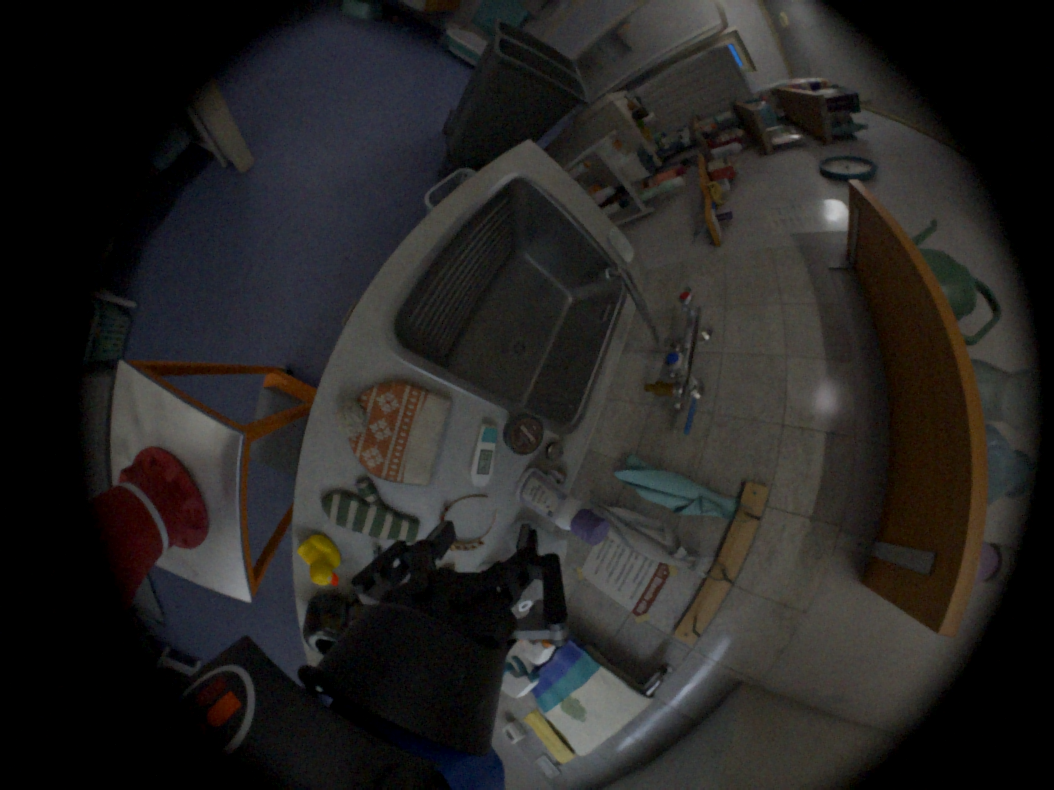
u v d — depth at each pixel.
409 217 0.818
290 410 0.317
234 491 0.111
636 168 0.647
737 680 0.124
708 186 0.462
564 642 0.077
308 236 0.486
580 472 0.585
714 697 0.124
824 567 0.138
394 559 0.110
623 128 0.676
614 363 0.638
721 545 0.286
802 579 0.156
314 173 0.346
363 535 0.271
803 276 0.287
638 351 0.603
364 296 0.245
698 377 0.448
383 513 0.285
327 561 0.195
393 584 0.100
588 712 0.185
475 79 0.315
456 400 0.376
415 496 0.339
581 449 0.594
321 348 0.691
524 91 0.361
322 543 0.203
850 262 0.183
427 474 0.334
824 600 0.112
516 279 0.657
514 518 0.484
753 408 0.336
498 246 0.500
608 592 0.382
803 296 0.286
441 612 0.075
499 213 0.413
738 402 0.363
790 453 0.257
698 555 0.281
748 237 0.431
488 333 0.631
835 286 0.225
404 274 0.279
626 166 0.655
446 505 0.379
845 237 0.184
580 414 0.571
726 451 0.350
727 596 0.232
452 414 0.374
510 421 0.426
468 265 0.430
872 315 0.152
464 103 0.451
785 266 0.327
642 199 0.778
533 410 0.686
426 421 0.329
